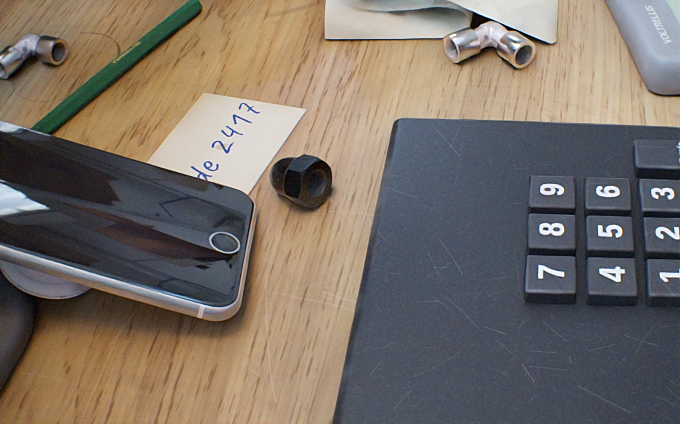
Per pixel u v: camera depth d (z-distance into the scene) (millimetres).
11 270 307
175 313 311
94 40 447
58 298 309
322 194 344
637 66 393
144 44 428
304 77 408
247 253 318
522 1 421
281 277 320
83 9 473
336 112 387
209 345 300
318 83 403
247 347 298
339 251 328
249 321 307
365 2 425
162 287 289
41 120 388
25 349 302
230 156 370
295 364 292
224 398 284
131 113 398
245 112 390
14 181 301
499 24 408
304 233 336
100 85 409
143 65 426
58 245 286
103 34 451
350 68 410
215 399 283
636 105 378
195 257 306
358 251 327
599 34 418
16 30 464
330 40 428
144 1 472
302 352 296
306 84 403
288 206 347
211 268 304
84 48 443
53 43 425
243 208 334
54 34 456
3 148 312
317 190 345
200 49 432
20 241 281
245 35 437
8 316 299
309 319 306
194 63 423
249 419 277
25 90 420
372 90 397
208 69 418
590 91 386
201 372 292
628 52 406
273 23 443
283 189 341
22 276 306
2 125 321
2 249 277
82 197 308
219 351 298
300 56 420
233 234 321
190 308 290
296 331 302
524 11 417
